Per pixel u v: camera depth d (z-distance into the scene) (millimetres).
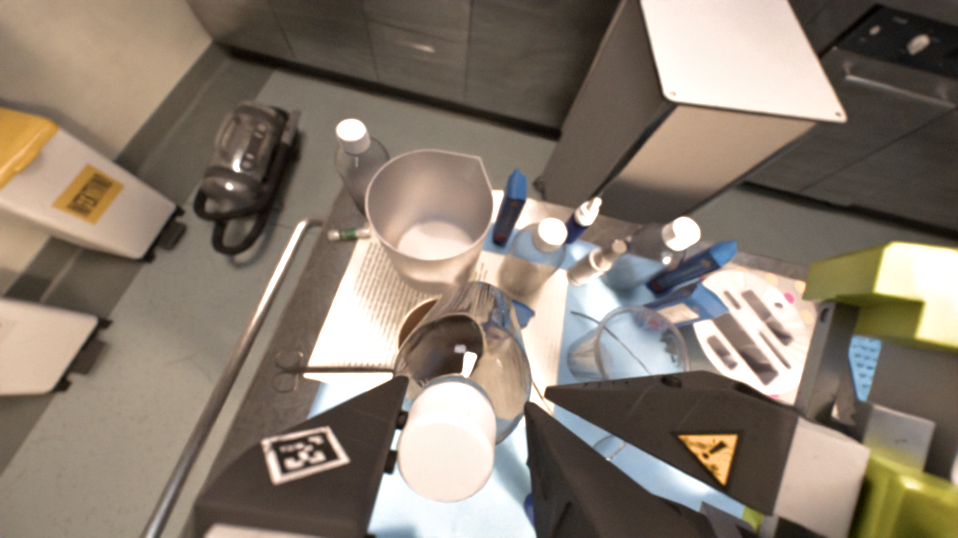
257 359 1148
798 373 344
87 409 1036
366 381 344
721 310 299
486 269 408
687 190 912
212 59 1553
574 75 1297
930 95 1087
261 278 1254
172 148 1415
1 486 945
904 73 1045
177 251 1254
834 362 83
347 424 72
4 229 1009
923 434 69
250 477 51
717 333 350
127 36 1204
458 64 1359
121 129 1254
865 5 921
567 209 458
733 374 335
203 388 1096
